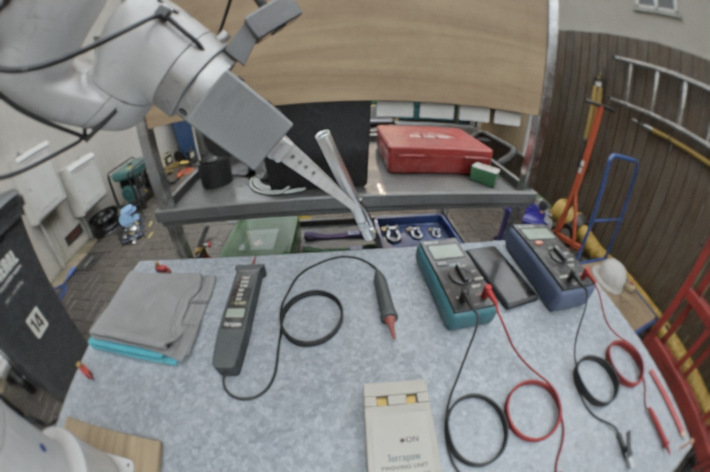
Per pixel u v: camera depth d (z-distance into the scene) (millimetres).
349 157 586
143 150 456
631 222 1332
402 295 445
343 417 282
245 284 431
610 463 158
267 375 327
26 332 580
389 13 369
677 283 890
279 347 360
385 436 228
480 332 374
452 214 2247
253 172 752
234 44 172
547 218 1403
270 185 620
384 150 748
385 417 245
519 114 495
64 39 75
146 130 434
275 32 182
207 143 195
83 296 1410
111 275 1622
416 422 238
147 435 228
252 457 234
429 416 242
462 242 1022
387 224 1141
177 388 294
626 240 1392
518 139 1904
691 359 648
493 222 2139
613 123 1356
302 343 359
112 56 119
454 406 276
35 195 1188
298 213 574
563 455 197
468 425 261
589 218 1796
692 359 639
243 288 424
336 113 508
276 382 319
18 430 62
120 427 225
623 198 1394
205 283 455
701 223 686
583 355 308
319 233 1099
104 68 122
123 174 2226
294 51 399
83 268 1671
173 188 2913
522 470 199
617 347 301
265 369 334
